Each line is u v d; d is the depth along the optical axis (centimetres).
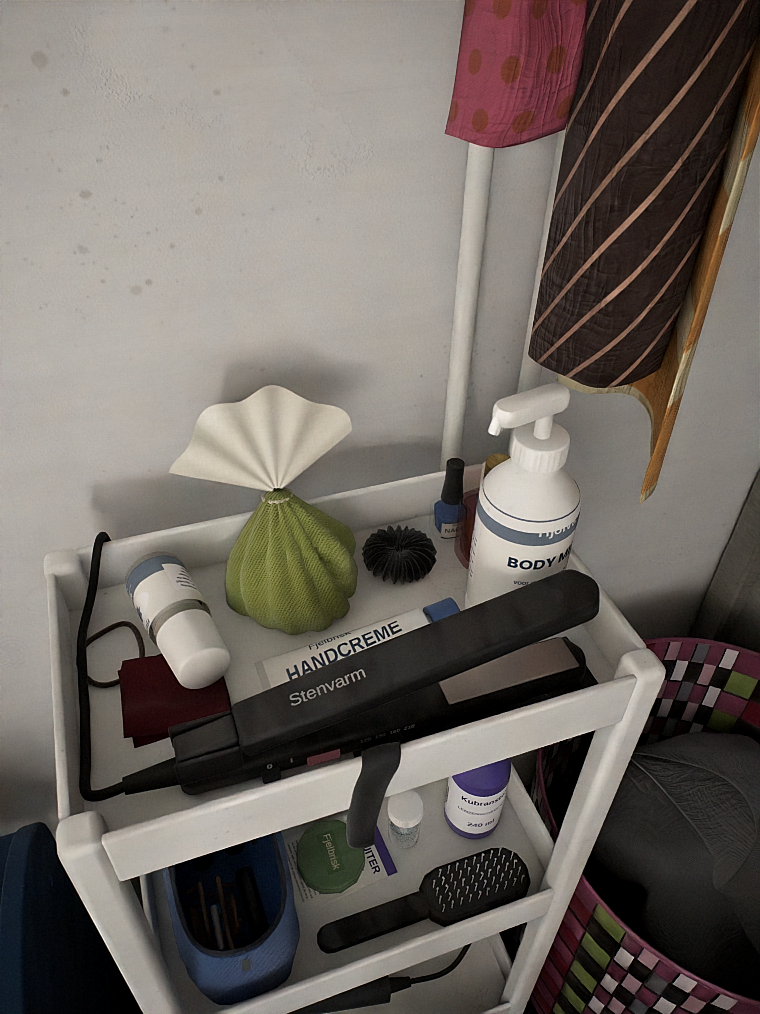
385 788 44.5
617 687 47.4
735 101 41.0
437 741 44.3
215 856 72.9
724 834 78.0
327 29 47.1
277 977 64.1
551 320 52.5
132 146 47.6
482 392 69.2
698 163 42.2
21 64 43.2
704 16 37.2
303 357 60.9
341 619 56.0
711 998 64.5
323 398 63.9
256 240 53.8
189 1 43.9
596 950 72.9
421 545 59.1
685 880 74.7
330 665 46.2
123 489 63.1
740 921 75.7
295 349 60.2
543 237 56.5
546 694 51.2
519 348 67.4
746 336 75.8
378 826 75.7
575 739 97.0
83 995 70.3
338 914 69.6
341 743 46.6
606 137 42.9
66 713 46.2
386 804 77.4
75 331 53.6
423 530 63.2
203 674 49.5
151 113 46.8
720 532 96.1
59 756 43.1
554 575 48.1
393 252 57.8
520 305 64.6
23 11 41.8
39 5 41.8
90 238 50.1
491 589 51.9
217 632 51.1
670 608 103.6
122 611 56.3
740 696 93.1
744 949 77.4
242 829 43.2
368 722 47.5
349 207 54.5
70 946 69.5
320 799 44.0
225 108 48.0
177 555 58.3
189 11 44.2
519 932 94.4
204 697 50.2
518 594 47.5
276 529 53.9
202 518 67.7
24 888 59.3
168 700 50.0
